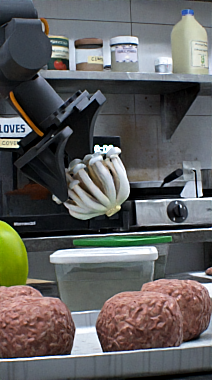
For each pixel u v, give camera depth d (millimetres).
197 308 625
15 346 530
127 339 532
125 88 2943
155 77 2775
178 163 3181
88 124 1128
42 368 497
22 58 1004
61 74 2652
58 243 2339
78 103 1078
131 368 509
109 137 2478
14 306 541
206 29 3246
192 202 2619
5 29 1047
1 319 538
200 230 2506
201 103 3227
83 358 501
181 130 3191
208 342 618
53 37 2820
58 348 535
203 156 3223
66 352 544
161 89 3002
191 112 3210
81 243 1124
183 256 3180
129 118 3111
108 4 3093
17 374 495
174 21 3194
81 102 1082
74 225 2430
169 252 3158
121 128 3098
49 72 2637
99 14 3079
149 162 3137
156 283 643
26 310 535
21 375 495
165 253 3152
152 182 2638
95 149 2460
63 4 3027
